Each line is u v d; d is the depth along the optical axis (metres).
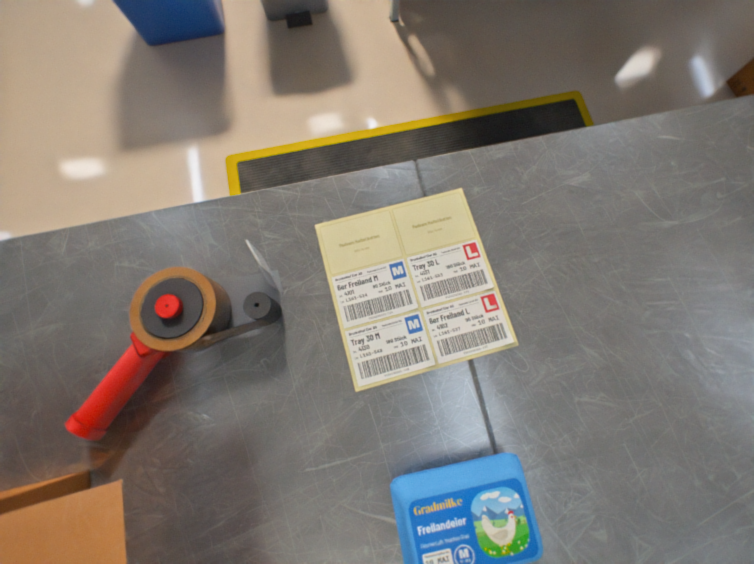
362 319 0.496
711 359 0.486
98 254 0.520
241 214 0.536
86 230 0.529
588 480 0.448
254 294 0.451
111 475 0.448
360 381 0.475
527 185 0.549
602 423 0.465
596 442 0.459
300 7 1.597
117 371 0.435
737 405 0.471
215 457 0.453
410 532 0.373
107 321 0.496
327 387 0.475
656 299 0.506
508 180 0.551
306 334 0.492
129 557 0.426
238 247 0.523
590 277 0.514
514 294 0.507
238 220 0.533
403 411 0.468
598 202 0.543
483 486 0.383
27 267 0.514
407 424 0.464
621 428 0.464
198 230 0.529
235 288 0.506
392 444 0.458
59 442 0.457
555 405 0.470
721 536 0.434
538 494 0.444
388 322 0.495
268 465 0.451
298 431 0.461
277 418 0.465
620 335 0.493
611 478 0.449
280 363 0.482
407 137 1.476
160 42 1.588
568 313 0.501
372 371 0.479
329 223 0.531
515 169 0.556
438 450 0.456
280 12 1.600
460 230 0.529
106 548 0.287
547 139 0.569
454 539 0.371
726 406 0.471
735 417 0.467
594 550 0.430
